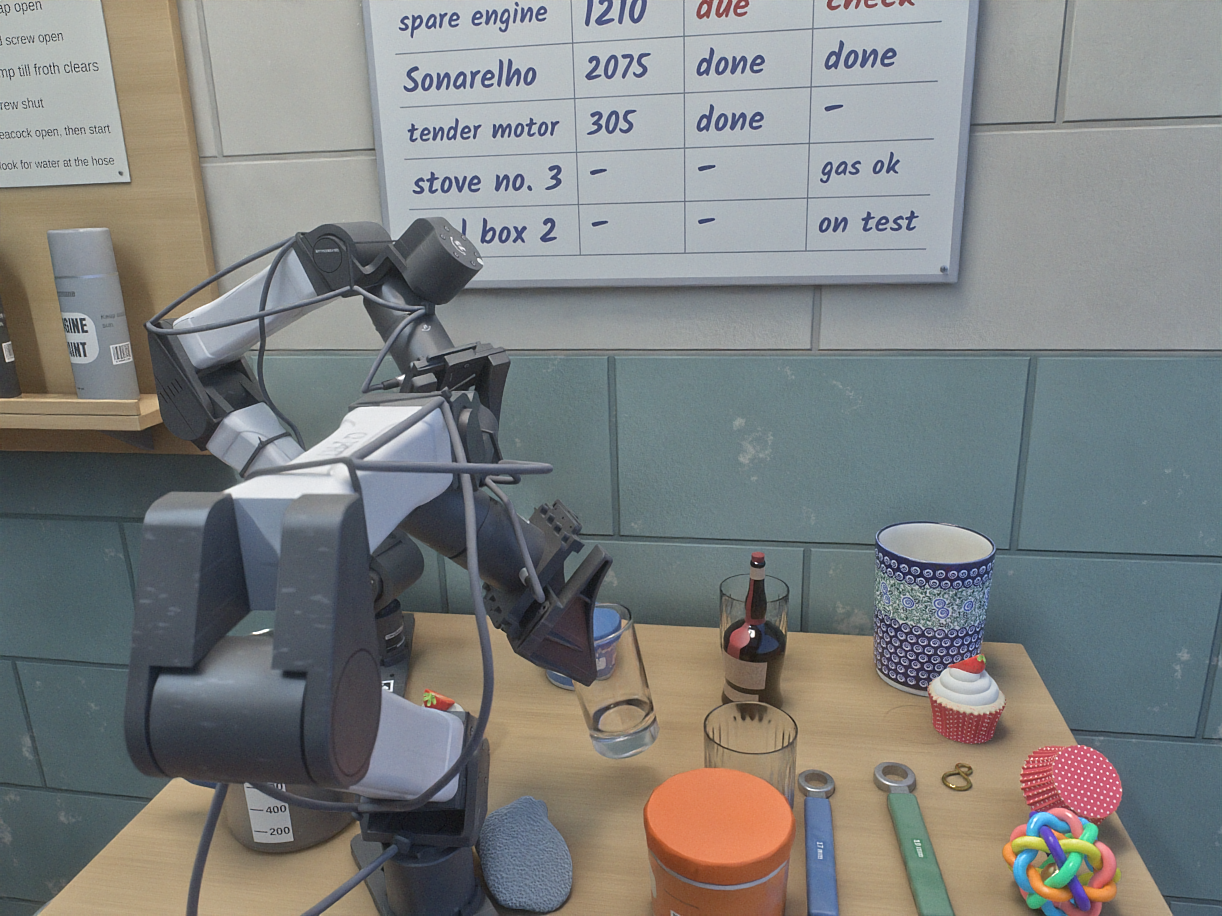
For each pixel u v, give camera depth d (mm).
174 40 975
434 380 781
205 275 1045
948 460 978
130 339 1087
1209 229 870
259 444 935
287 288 870
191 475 1151
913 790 763
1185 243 877
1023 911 632
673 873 590
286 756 364
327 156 1000
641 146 927
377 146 974
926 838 689
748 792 637
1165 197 868
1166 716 1018
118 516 1189
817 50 873
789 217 922
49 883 1415
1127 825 1065
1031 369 936
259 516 404
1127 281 896
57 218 1057
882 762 802
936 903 626
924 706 886
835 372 972
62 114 1016
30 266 1082
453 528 641
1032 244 901
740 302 968
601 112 924
